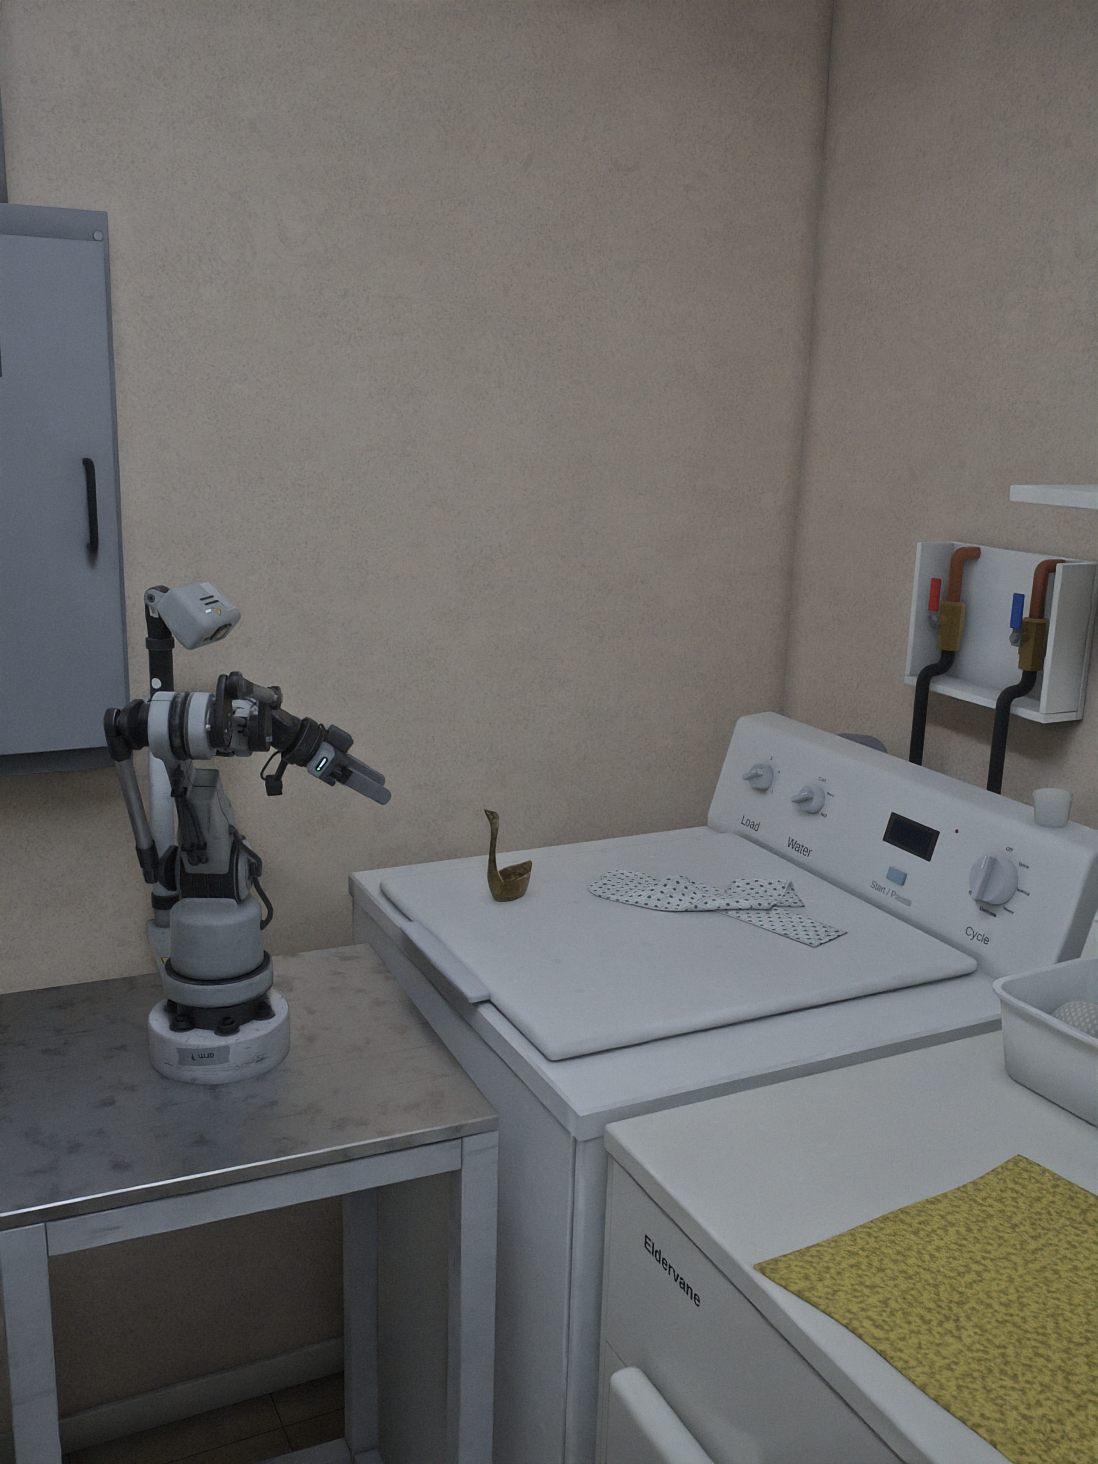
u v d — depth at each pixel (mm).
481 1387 1355
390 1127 1261
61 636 1607
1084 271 1634
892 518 1983
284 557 1829
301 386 1787
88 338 1546
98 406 1567
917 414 1918
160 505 1741
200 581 1608
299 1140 1234
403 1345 1758
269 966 1372
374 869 1996
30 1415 1162
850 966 1495
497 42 1799
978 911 1555
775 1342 971
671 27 1904
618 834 2177
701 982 1442
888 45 1911
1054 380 1690
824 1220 1057
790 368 2121
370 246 1786
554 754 2089
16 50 1554
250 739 1396
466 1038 1459
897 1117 1215
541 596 2017
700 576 2134
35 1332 1146
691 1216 1063
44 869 1781
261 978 1353
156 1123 1256
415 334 1840
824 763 1839
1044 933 1469
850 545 2075
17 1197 1135
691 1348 1083
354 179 1757
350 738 1547
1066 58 1633
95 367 1556
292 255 1744
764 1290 975
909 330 1919
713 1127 1190
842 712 2126
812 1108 1227
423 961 1560
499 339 1895
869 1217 1063
